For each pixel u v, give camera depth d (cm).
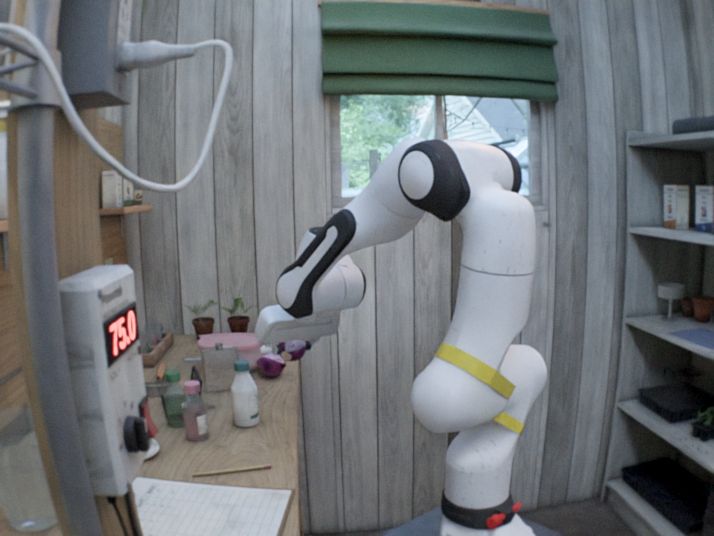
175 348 175.0
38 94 30.6
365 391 208.4
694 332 180.0
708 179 205.6
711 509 151.3
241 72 189.2
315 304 106.4
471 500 84.0
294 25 189.0
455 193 77.3
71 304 38.1
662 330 186.9
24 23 30.6
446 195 77.3
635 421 217.6
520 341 213.2
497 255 76.8
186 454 100.2
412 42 188.3
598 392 219.9
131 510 51.0
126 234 191.7
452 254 205.5
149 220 192.1
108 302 41.1
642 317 208.8
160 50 40.9
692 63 205.9
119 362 42.9
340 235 96.5
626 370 213.7
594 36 201.0
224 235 195.8
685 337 174.8
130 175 34.6
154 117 187.7
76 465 34.6
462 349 79.8
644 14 202.1
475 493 83.7
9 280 101.3
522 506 223.1
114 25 38.8
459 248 205.5
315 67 191.8
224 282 197.8
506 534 82.7
